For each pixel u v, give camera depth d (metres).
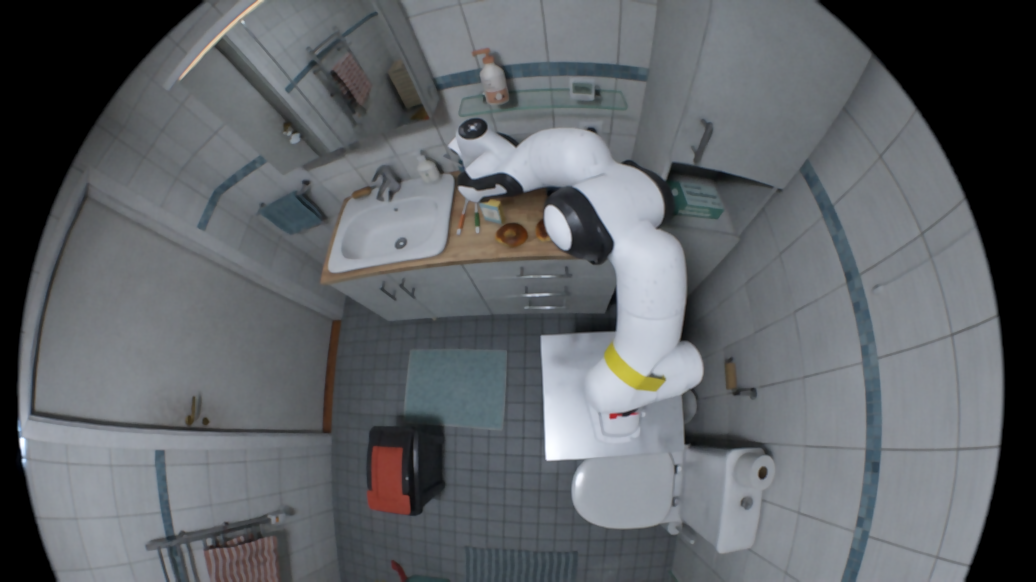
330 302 1.870
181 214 0.624
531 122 0.795
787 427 0.704
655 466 1.188
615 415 0.771
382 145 0.856
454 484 1.768
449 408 1.814
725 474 0.827
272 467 1.361
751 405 0.931
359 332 1.987
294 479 1.530
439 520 1.757
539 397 1.755
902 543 0.162
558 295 1.199
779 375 0.755
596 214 0.343
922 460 0.164
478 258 0.976
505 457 1.746
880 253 0.258
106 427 0.375
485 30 0.419
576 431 0.912
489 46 0.479
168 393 0.763
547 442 0.921
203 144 0.479
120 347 0.474
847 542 0.350
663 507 1.161
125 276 0.438
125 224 0.346
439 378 1.845
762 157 0.452
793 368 0.679
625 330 0.460
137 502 0.478
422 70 0.517
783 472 0.699
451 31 0.413
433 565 1.726
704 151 0.515
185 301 0.822
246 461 1.177
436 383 1.844
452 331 1.879
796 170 0.431
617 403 0.545
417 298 1.349
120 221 0.309
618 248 0.372
